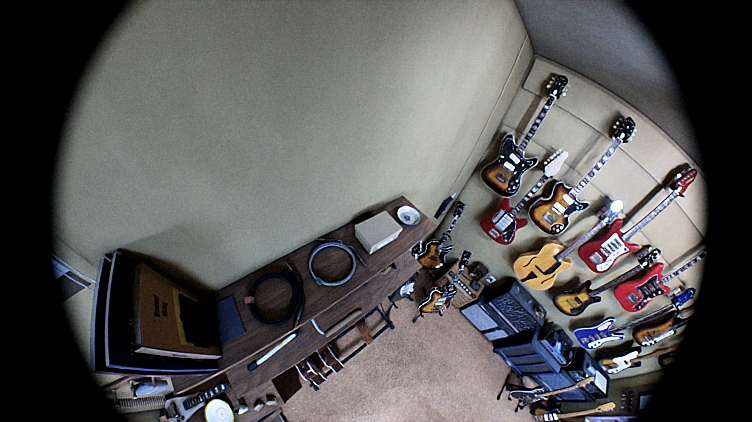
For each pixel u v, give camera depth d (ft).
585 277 3.161
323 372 4.226
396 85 1.228
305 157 1.170
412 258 3.085
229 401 2.034
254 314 1.231
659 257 1.437
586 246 2.787
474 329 6.230
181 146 0.577
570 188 2.826
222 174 0.826
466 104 2.118
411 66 1.170
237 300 1.298
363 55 0.899
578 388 2.770
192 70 0.428
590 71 1.572
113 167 0.350
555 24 1.087
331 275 1.675
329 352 3.779
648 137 1.293
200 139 0.632
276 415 3.011
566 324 3.799
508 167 3.809
